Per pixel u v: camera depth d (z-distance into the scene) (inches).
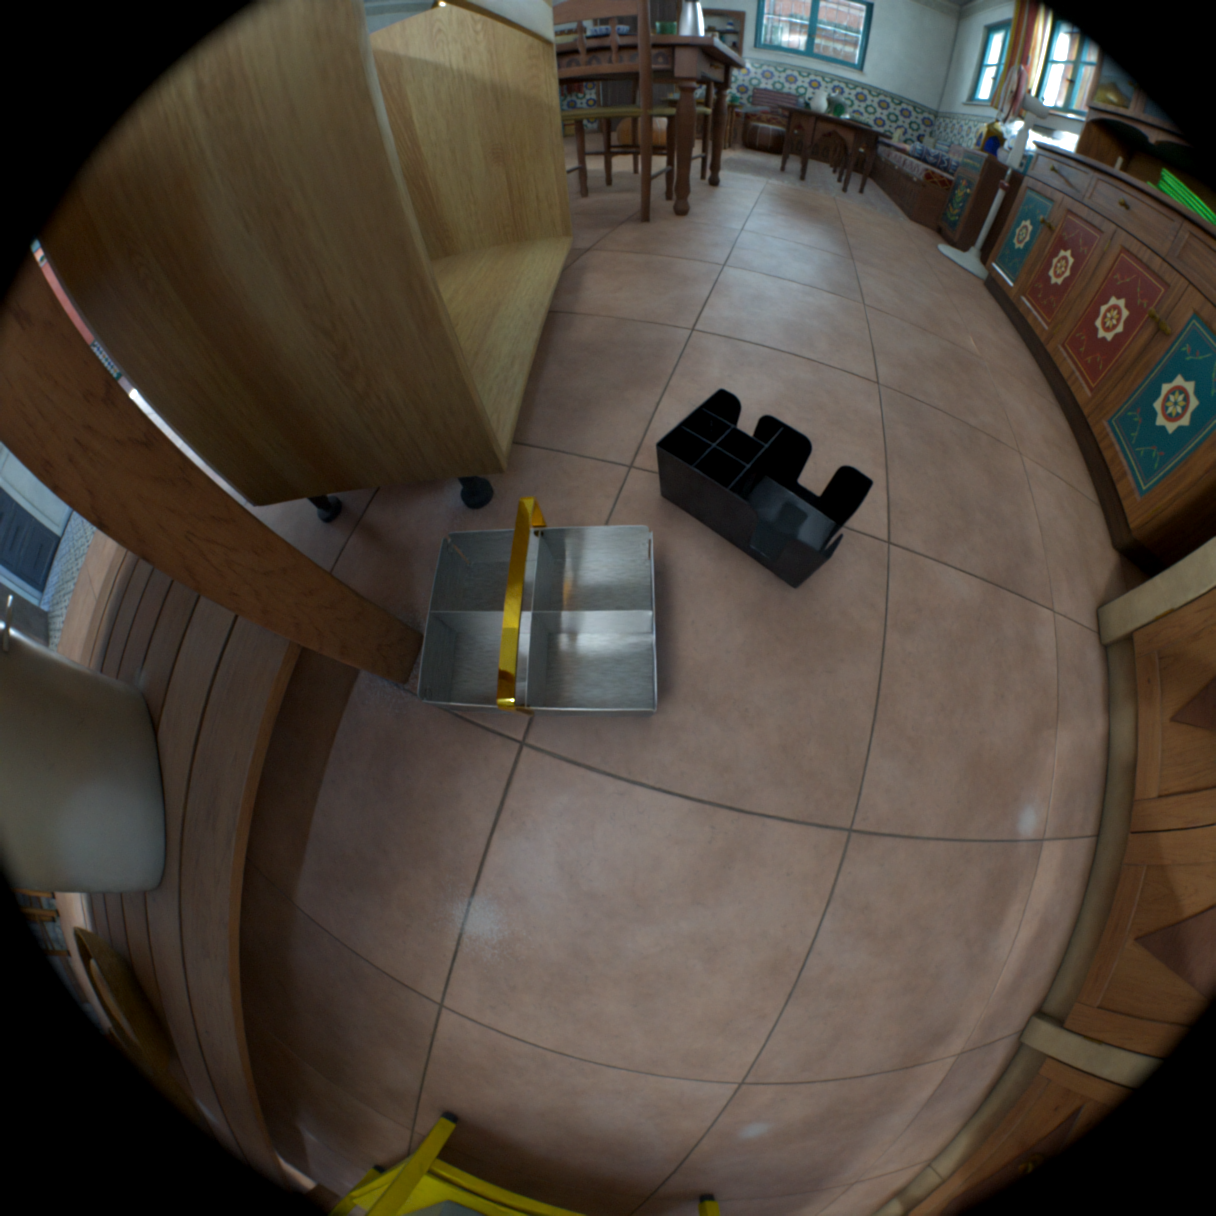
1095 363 21.38
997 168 28.10
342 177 4.81
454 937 13.07
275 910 11.89
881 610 19.57
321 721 16.94
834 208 52.49
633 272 33.59
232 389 9.95
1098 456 23.73
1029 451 25.51
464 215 25.48
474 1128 6.66
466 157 19.76
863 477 17.97
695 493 19.35
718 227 40.74
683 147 32.21
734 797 16.19
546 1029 11.17
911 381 27.68
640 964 13.00
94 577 20.55
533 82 13.94
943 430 25.40
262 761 9.54
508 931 13.48
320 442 14.31
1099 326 19.08
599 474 22.80
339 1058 7.57
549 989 12.26
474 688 17.96
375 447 15.32
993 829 14.39
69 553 23.00
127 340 4.64
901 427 25.14
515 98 15.16
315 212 5.42
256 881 12.43
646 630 18.77
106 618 10.52
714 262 35.05
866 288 35.00
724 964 12.91
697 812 15.97
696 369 26.74
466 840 15.17
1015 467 24.48
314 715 17.03
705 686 18.18
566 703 17.78
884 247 43.83
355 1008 10.04
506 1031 10.91
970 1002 9.60
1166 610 11.58
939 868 13.98
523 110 16.46
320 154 3.83
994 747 16.27
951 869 13.85
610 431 24.16
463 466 17.31
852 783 16.20
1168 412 12.10
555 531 17.98
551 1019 11.47
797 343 28.66
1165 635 11.40
